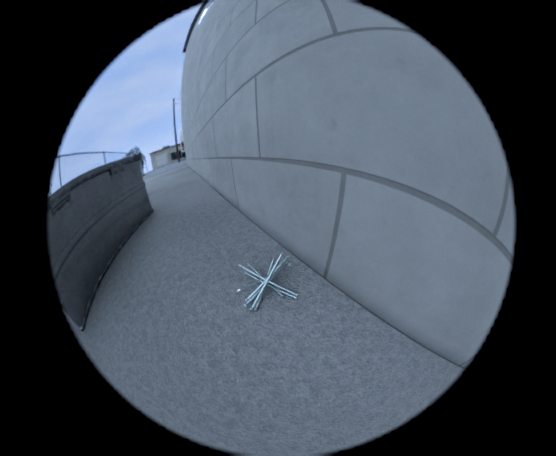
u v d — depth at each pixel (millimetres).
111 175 271
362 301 197
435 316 84
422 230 100
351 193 162
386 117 89
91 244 165
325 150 167
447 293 73
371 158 124
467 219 51
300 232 276
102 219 235
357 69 77
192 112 926
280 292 232
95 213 196
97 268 175
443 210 75
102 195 232
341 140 143
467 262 52
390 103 77
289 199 268
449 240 73
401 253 127
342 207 181
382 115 91
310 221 243
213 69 325
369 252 166
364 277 183
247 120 280
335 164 165
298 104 163
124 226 372
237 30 124
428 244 96
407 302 126
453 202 63
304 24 56
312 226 243
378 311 172
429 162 74
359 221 166
